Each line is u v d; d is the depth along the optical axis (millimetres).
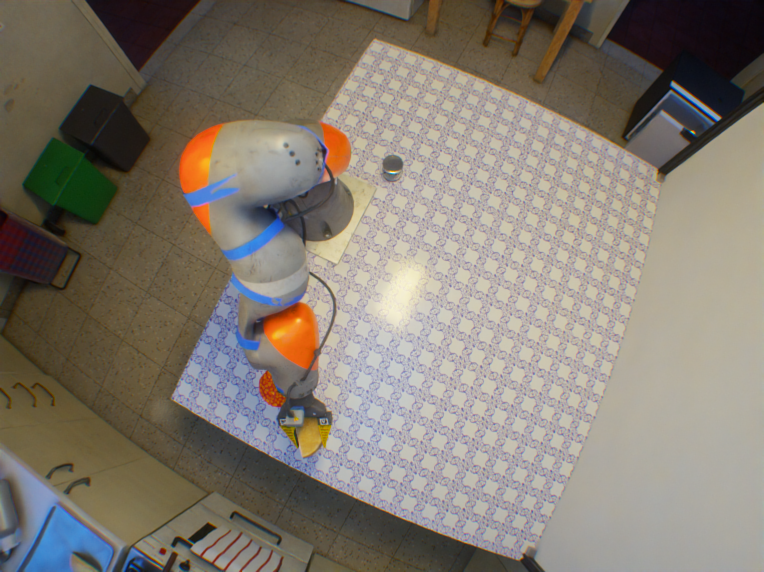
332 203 1204
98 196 2065
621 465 977
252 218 655
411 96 1476
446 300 1324
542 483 1207
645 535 740
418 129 1447
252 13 2479
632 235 1376
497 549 1163
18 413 1351
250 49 2409
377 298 1324
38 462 1165
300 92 2334
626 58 2444
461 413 1254
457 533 1176
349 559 1828
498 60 2400
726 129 1045
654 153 1954
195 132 2282
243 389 1263
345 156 969
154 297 2083
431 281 1336
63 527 1016
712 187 1047
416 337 1300
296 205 702
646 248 1367
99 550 1006
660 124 1766
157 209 2183
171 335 2044
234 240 644
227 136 558
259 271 673
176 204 2189
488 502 1197
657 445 870
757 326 695
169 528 1283
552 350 1294
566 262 1353
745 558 516
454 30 2447
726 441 654
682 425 813
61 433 1448
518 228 1375
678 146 1795
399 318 1312
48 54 1608
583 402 1259
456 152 1430
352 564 1822
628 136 2250
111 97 1865
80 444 1475
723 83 1767
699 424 756
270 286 692
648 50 2474
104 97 1866
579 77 2391
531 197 1398
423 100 1473
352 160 1420
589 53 2440
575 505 1089
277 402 1247
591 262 1354
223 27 2456
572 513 1080
